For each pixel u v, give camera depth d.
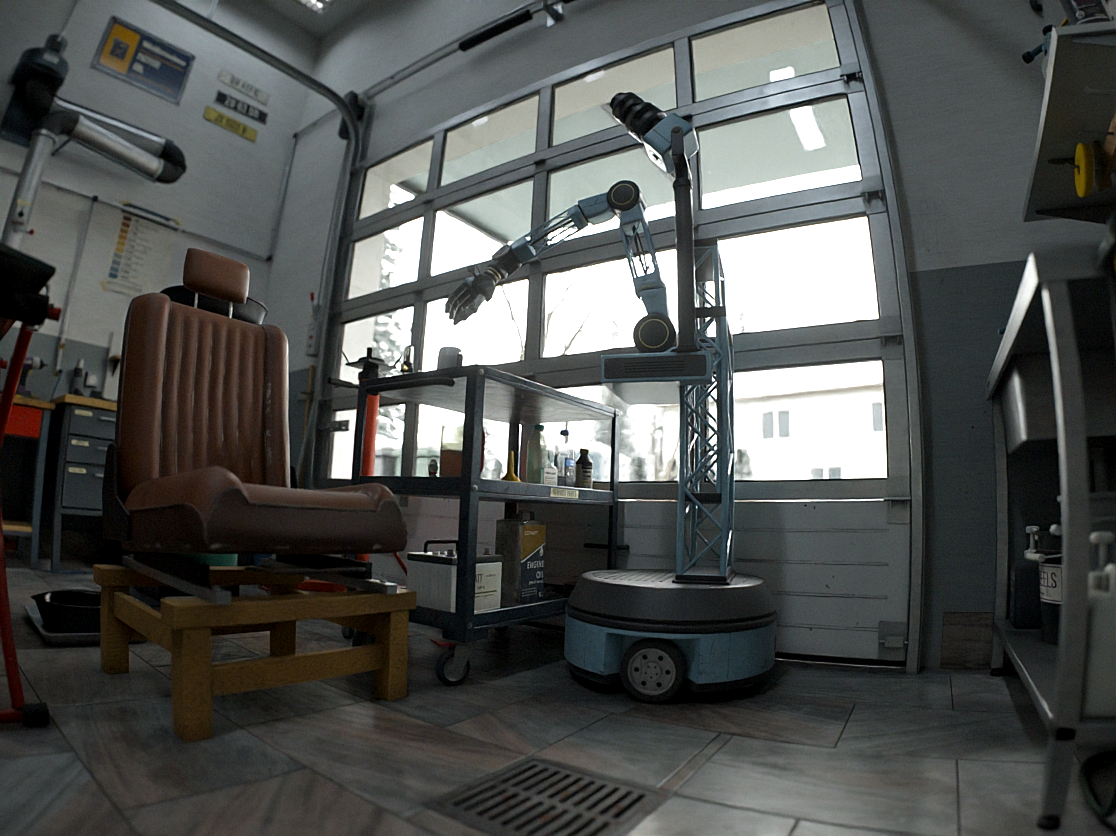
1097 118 1.038
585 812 0.858
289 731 1.092
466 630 1.527
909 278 1.765
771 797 0.887
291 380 3.795
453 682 1.538
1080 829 0.598
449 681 1.532
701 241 1.729
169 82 3.467
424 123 3.444
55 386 2.752
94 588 2.244
